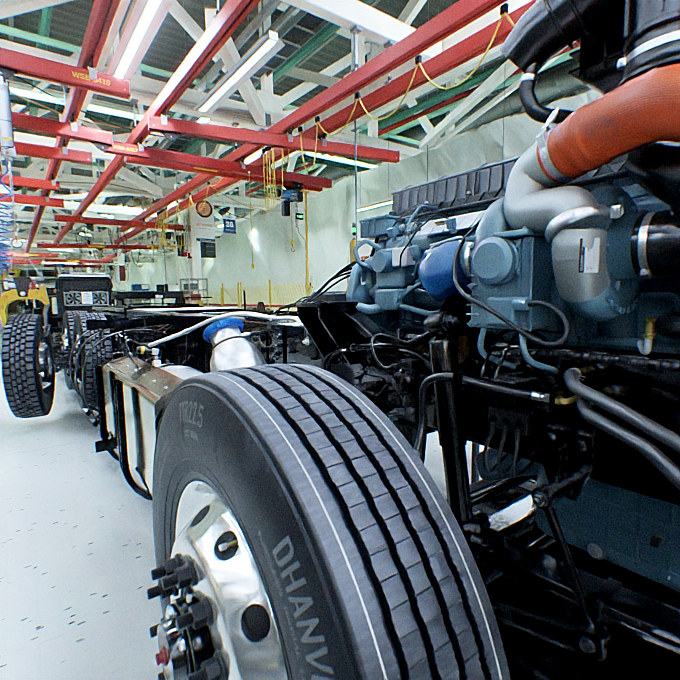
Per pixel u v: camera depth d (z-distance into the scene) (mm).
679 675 1063
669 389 851
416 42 4386
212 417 791
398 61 4664
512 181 967
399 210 1714
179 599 867
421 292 1443
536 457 1081
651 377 874
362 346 1383
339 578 544
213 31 4180
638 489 909
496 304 988
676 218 773
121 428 1767
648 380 878
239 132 6184
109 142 6252
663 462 723
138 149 6809
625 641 1168
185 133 5906
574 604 1010
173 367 2272
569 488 998
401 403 1454
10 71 4198
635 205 909
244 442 697
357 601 537
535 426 1075
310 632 558
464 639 585
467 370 1220
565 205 830
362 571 559
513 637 1186
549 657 1119
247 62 5620
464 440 1147
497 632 627
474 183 1443
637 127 730
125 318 4921
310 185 8807
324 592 548
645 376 882
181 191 10443
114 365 2154
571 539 1264
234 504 739
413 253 1310
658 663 1098
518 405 1070
